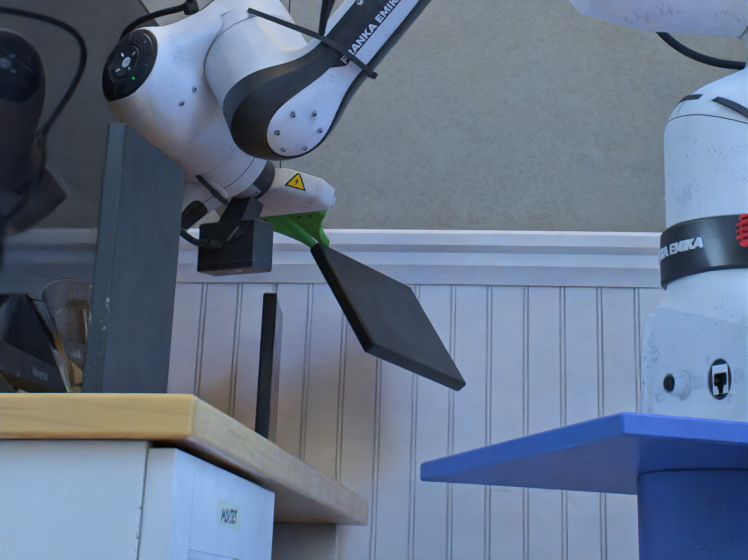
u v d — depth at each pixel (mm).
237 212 1645
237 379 1948
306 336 1958
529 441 999
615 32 2048
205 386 1949
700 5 1149
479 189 2000
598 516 1862
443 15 2077
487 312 1946
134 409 1048
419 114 2038
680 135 1124
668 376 1051
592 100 2023
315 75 1481
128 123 1544
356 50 1492
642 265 1936
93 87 1629
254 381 1946
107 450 1054
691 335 1056
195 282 1990
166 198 1265
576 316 1934
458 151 2018
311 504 1561
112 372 1148
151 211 1232
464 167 2011
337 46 1479
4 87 1385
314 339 1955
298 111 1482
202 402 1068
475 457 1083
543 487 1199
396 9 1498
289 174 1669
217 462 1189
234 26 1542
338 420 1923
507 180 2000
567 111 2021
